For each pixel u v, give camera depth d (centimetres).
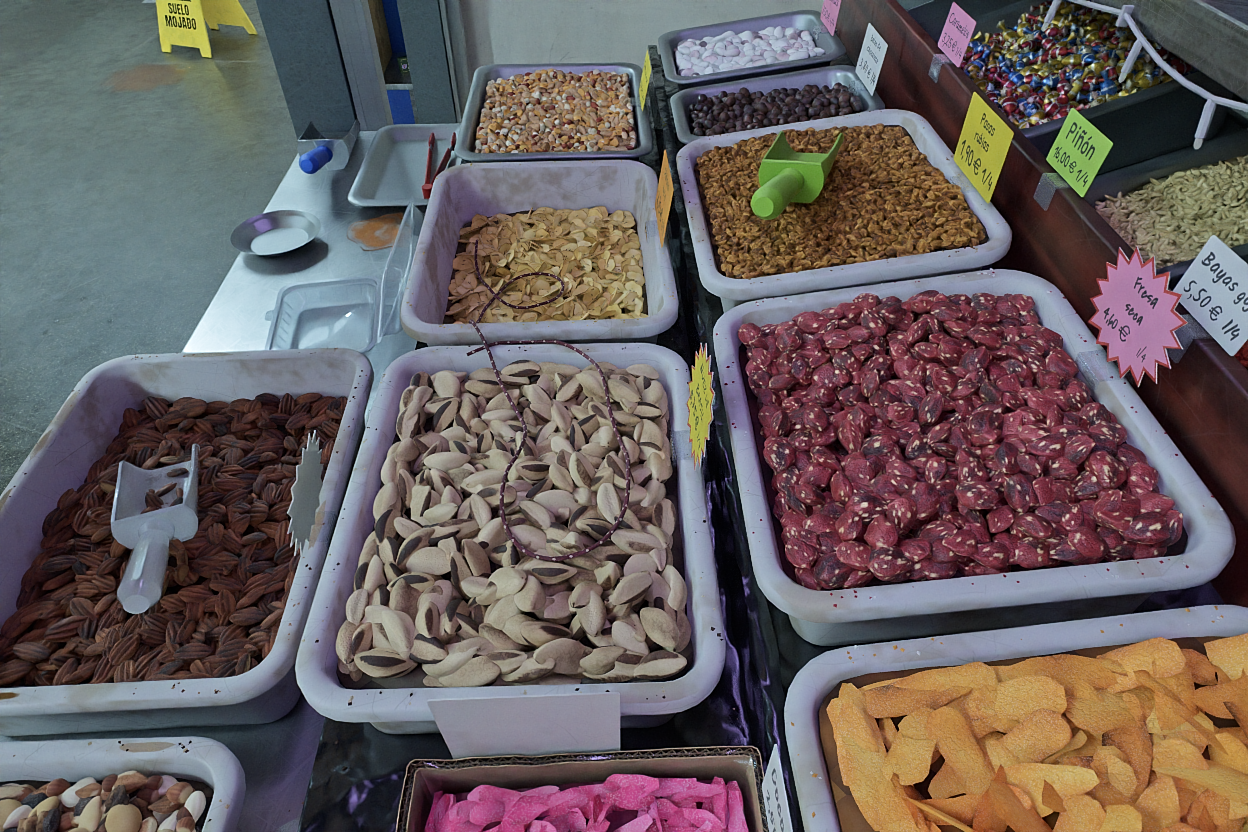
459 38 235.5
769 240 76.4
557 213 101.8
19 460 195.1
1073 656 42.3
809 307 68.4
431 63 240.0
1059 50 93.7
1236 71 52.4
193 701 56.0
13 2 463.0
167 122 340.6
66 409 77.3
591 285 89.0
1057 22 98.6
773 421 58.3
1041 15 99.9
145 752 52.8
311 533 66.2
